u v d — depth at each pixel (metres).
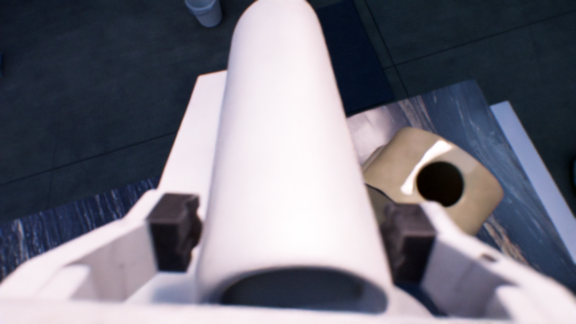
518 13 1.392
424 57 1.373
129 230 0.074
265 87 0.113
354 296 0.092
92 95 1.467
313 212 0.070
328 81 0.130
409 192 0.283
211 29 1.511
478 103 0.466
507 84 1.306
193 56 1.478
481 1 1.425
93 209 0.472
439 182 0.358
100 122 1.424
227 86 0.149
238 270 0.066
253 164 0.084
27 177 1.385
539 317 0.055
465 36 1.384
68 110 1.456
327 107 0.109
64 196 1.341
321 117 0.101
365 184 0.306
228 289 0.100
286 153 0.084
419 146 0.299
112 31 1.559
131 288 0.079
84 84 1.488
